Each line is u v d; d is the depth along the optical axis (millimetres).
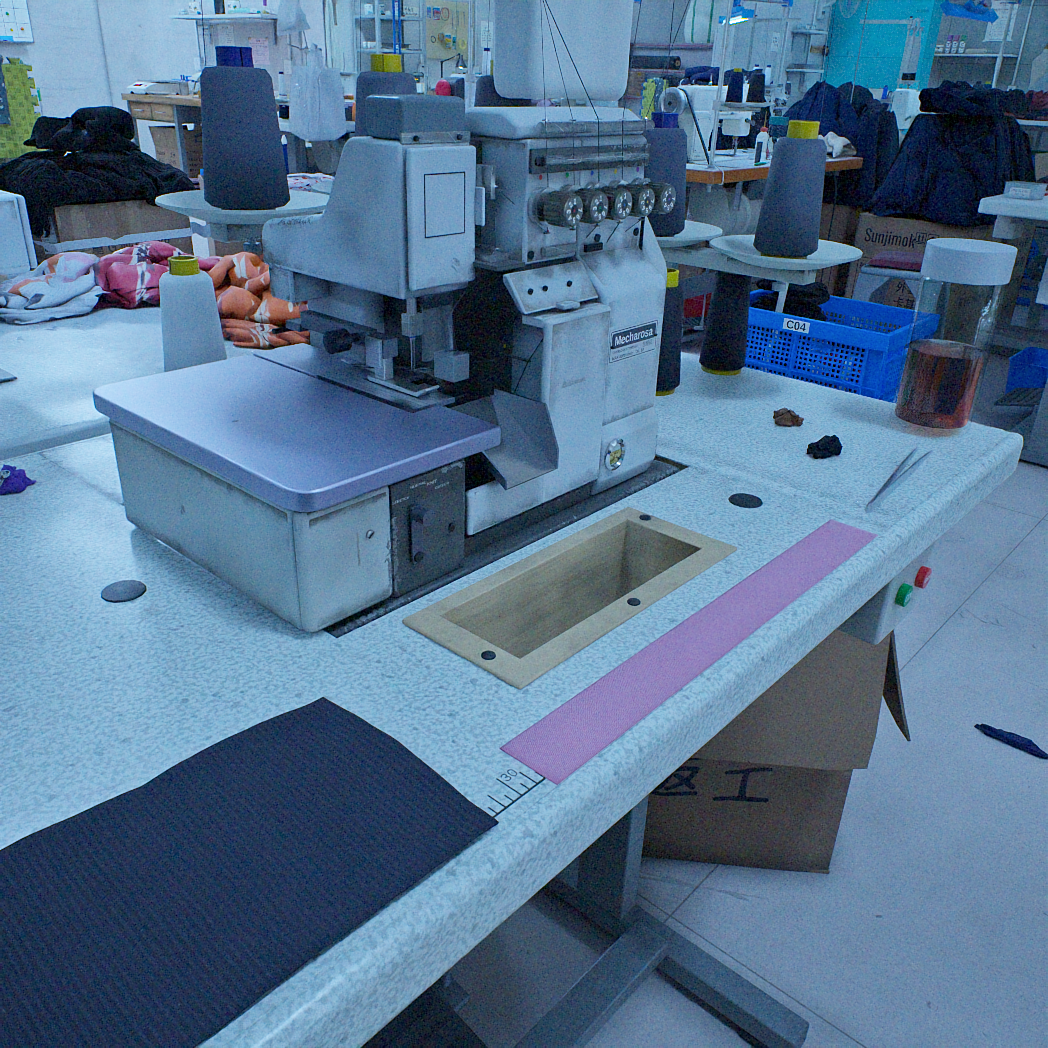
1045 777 1550
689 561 578
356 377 617
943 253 745
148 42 7673
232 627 499
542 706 445
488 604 543
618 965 1114
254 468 473
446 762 407
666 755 444
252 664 469
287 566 478
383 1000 325
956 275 742
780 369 3068
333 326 617
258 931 320
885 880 1338
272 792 381
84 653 473
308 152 5337
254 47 6775
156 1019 291
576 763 408
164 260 1191
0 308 1041
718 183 3128
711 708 468
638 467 699
